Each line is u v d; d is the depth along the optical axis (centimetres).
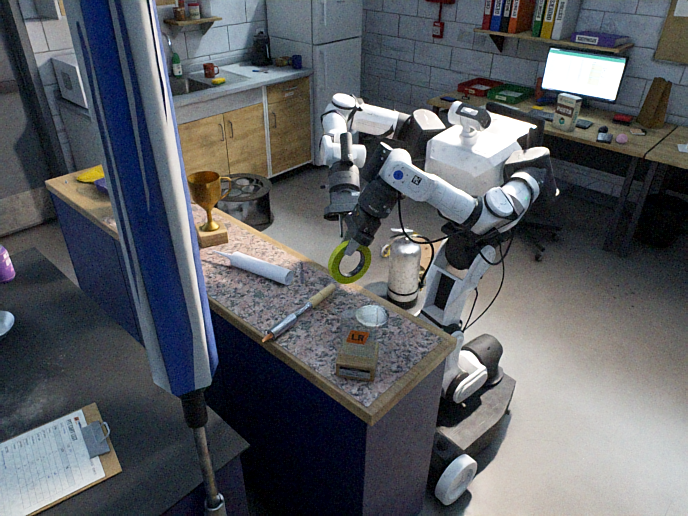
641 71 366.3
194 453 115.8
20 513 103.2
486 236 135.0
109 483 109.5
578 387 255.4
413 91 503.3
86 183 233.4
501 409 222.0
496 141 157.3
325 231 381.7
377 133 174.5
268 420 168.4
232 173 406.9
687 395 251.6
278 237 373.9
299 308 159.1
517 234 380.2
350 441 137.2
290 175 462.3
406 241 288.1
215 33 416.9
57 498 106.0
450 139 161.7
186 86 398.8
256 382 163.3
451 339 148.1
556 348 278.6
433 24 457.1
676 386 256.4
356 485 144.4
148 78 61.9
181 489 108.4
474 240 129.7
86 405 127.0
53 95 346.3
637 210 337.1
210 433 120.3
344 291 166.6
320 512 168.5
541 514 200.4
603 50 355.7
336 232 380.6
